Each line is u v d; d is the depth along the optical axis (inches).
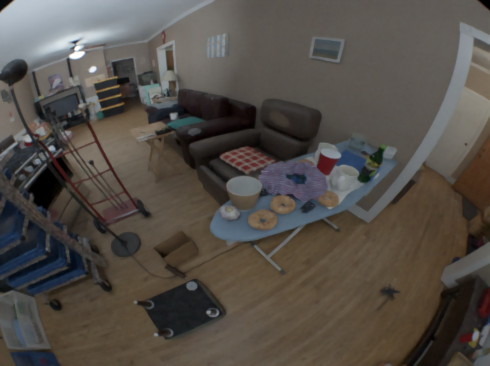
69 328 24.41
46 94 113.35
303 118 47.25
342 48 35.34
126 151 100.22
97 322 29.51
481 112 47.77
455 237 53.20
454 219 62.29
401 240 55.36
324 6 26.81
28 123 95.77
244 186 23.95
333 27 31.86
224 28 61.23
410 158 40.29
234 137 63.87
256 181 22.47
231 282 45.44
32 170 34.88
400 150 41.86
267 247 54.89
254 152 60.77
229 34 62.27
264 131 63.37
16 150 38.86
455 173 85.98
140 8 45.06
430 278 40.58
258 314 38.16
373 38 26.75
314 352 28.28
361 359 23.79
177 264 48.09
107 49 124.45
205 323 32.68
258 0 37.64
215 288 43.75
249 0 39.67
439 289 35.98
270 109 54.32
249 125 81.34
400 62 26.71
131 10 44.33
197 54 91.01
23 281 18.72
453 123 71.94
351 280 44.99
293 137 56.51
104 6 27.87
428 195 77.37
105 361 19.71
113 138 117.47
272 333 33.72
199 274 46.79
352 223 62.66
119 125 140.96
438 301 32.32
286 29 42.90
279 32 45.73
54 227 27.94
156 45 131.59
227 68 79.66
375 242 55.53
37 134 91.38
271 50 54.40
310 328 34.29
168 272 46.36
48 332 19.51
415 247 52.16
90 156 96.81
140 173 82.45
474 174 66.09
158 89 172.55
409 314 32.06
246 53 64.16
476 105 48.64
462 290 25.04
